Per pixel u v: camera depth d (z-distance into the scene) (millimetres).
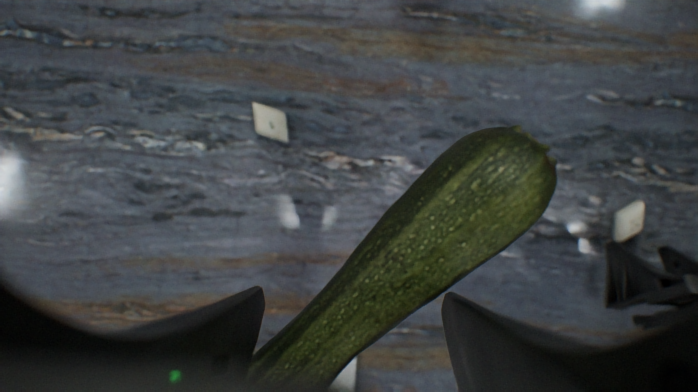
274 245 462
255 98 444
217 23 433
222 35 435
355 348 134
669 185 502
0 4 412
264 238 460
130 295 452
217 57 437
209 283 459
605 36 476
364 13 447
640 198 500
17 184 430
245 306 127
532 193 122
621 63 481
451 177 126
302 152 455
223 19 433
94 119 431
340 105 454
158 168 442
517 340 88
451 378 498
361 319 130
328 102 452
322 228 465
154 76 432
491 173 122
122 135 435
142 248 448
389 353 488
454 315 134
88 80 426
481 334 108
